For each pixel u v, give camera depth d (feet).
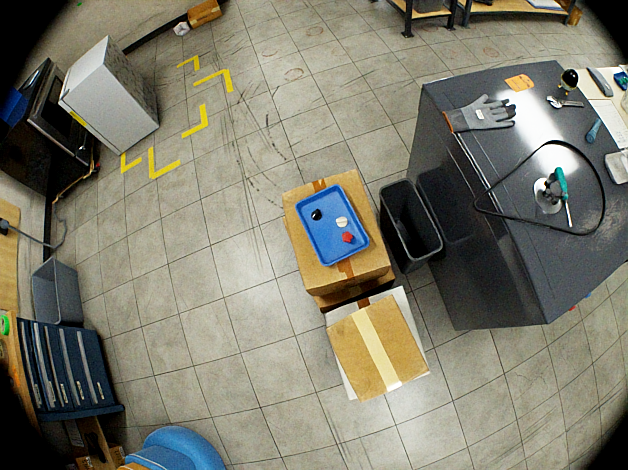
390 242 5.359
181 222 6.401
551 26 7.105
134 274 6.218
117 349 5.771
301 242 3.942
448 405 4.763
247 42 7.872
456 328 4.931
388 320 3.427
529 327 4.920
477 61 6.756
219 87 7.419
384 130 6.406
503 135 2.581
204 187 6.562
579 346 4.583
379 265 3.736
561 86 2.640
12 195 5.444
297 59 7.348
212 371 5.441
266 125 6.811
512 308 2.705
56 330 4.369
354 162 6.271
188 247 6.213
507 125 2.575
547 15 7.314
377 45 7.206
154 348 5.690
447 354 5.040
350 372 3.311
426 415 4.768
